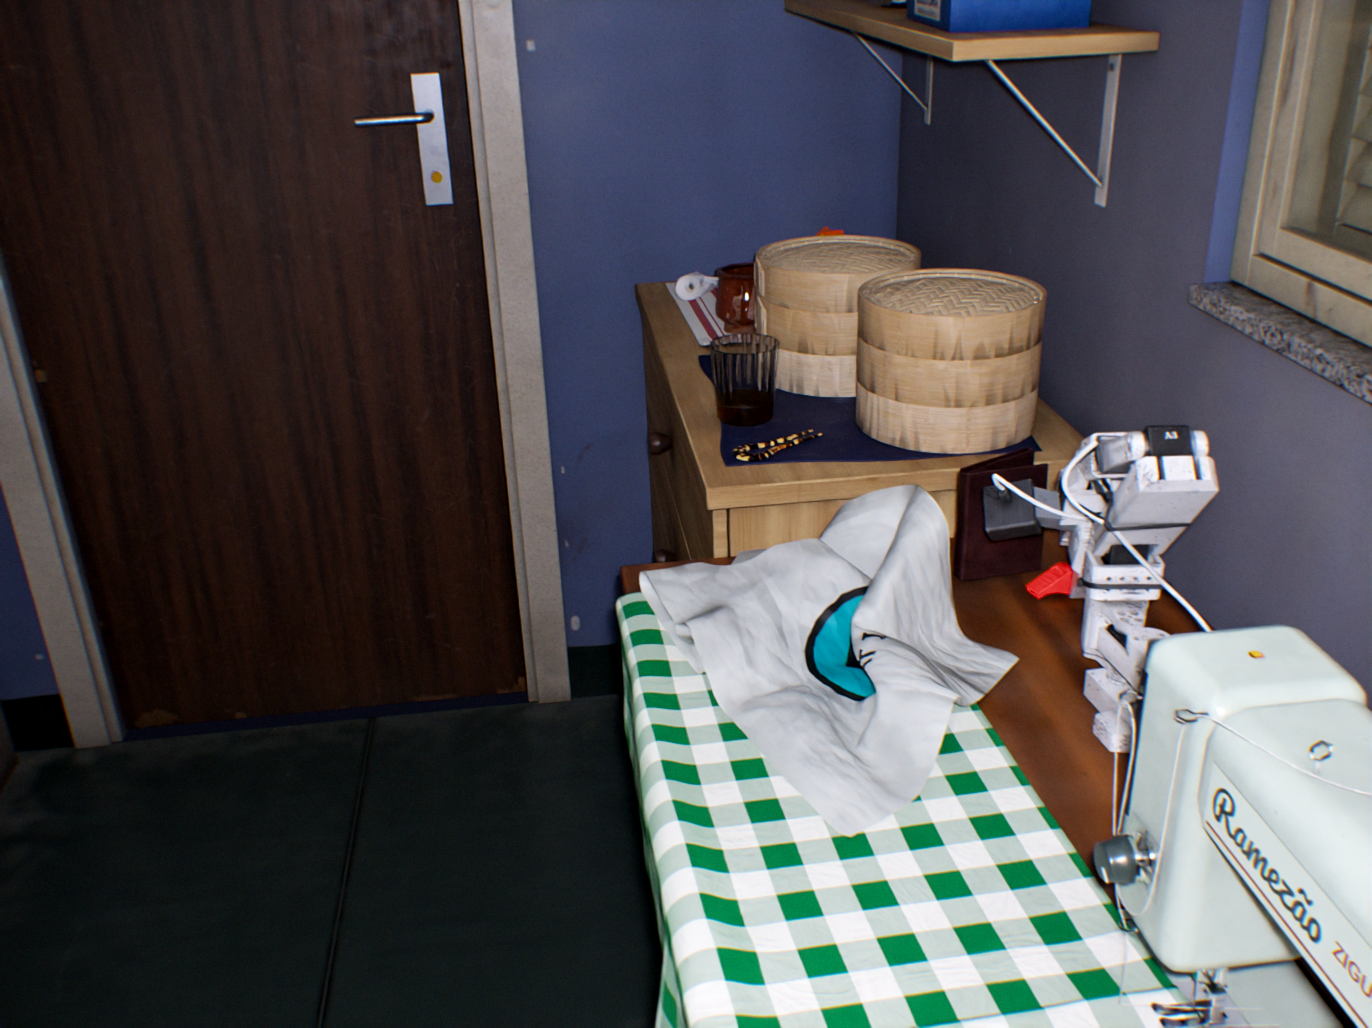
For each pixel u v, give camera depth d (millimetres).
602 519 2278
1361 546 960
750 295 1744
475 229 2063
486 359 2155
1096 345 1392
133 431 2129
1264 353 1068
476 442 2214
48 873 2016
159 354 2082
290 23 1903
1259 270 1105
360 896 1945
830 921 796
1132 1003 725
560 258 2075
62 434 2116
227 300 2060
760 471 1348
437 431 2197
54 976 1814
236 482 2189
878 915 800
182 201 1988
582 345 2140
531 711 2388
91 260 2008
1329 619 1008
